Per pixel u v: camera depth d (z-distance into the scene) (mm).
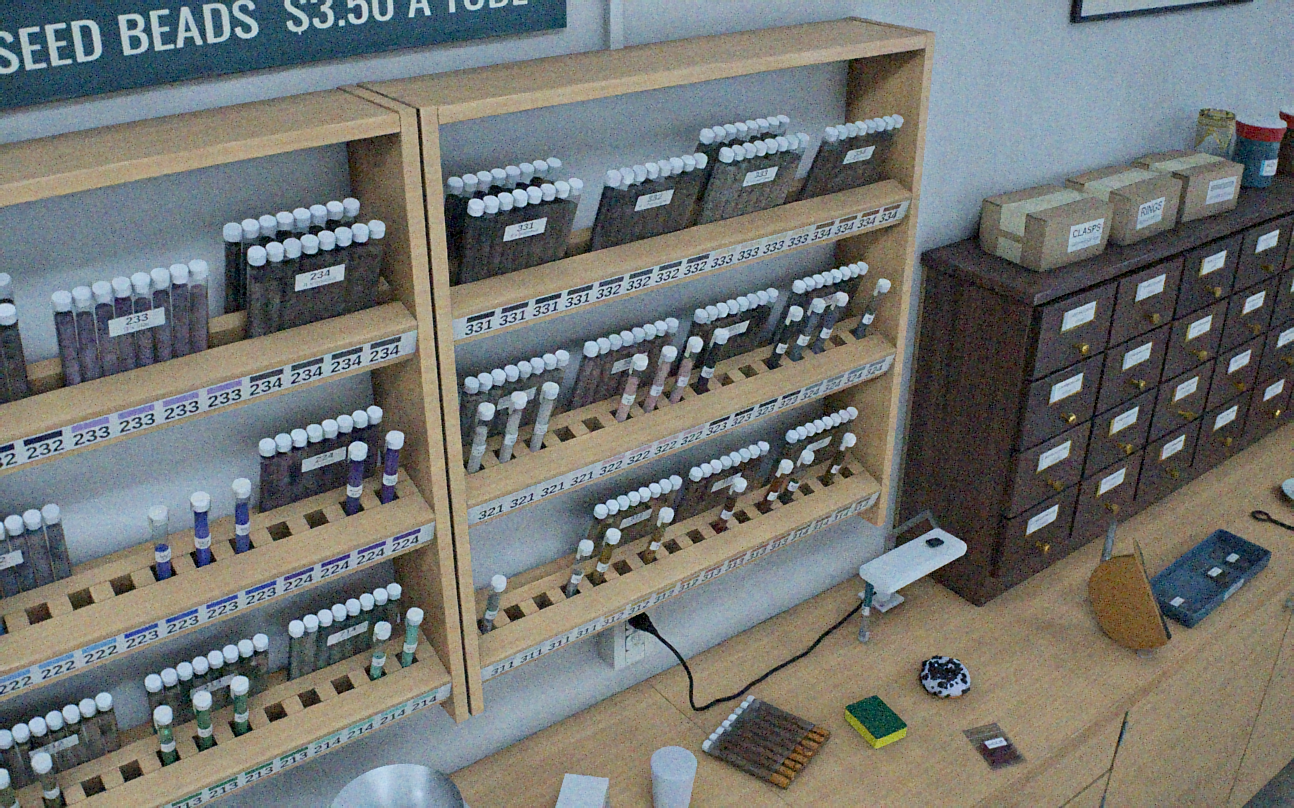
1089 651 1922
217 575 1186
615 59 1329
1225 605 2026
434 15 1229
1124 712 1838
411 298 1194
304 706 1376
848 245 1721
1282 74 2444
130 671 1292
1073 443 1961
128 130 1061
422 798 1331
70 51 1025
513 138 1342
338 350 1157
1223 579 2089
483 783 1666
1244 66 2328
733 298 1652
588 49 1377
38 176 931
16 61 1000
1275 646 2283
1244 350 2265
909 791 1650
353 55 1193
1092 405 1954
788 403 1612
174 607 1148
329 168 1221
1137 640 1908
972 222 1950
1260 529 2242
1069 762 1821
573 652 1747
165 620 1149
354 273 1156
